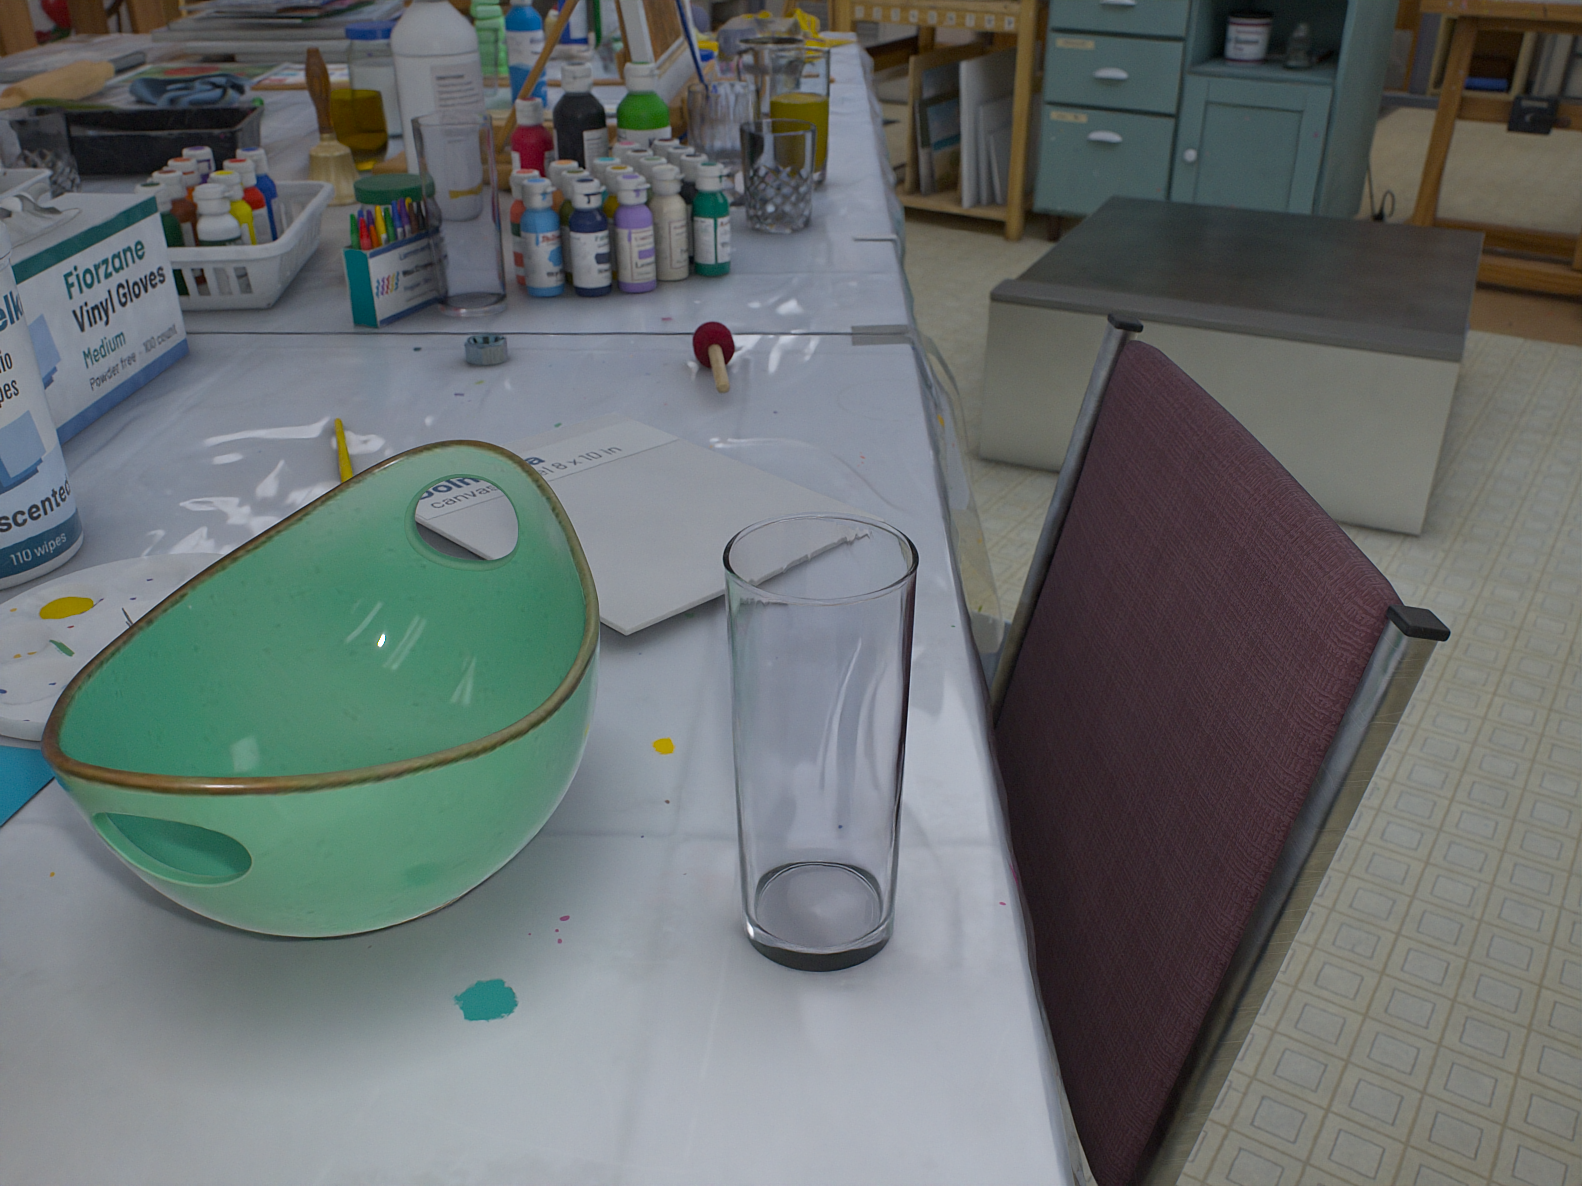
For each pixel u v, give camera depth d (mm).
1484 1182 1290
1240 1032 645
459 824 478
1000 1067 481
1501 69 5884
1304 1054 1423
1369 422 2387
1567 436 2826
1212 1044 650
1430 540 2426
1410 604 2230
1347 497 2459
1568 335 3367
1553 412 2939
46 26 4054
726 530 825
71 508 811
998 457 2719
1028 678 934
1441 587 2279
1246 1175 1297
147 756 551
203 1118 465
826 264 1341
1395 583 2291
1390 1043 1436
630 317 1202
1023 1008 506
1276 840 626
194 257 1173
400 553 637
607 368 1091
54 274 944
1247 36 3660
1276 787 623
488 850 500
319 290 1273
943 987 514
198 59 2491
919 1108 466
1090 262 2801
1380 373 2344
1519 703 1981
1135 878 741
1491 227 3956
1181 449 760
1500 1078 1395
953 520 2502
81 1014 505
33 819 603
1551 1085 1387
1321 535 627
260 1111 467
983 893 559
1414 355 2308
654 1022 500
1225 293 2617
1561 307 3557
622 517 837
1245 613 665
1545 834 1728
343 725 623
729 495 871
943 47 4554
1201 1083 659
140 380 1055
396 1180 443
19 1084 478
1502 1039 1440
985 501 2570
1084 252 2864
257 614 606
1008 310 2579
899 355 1114
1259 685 643
